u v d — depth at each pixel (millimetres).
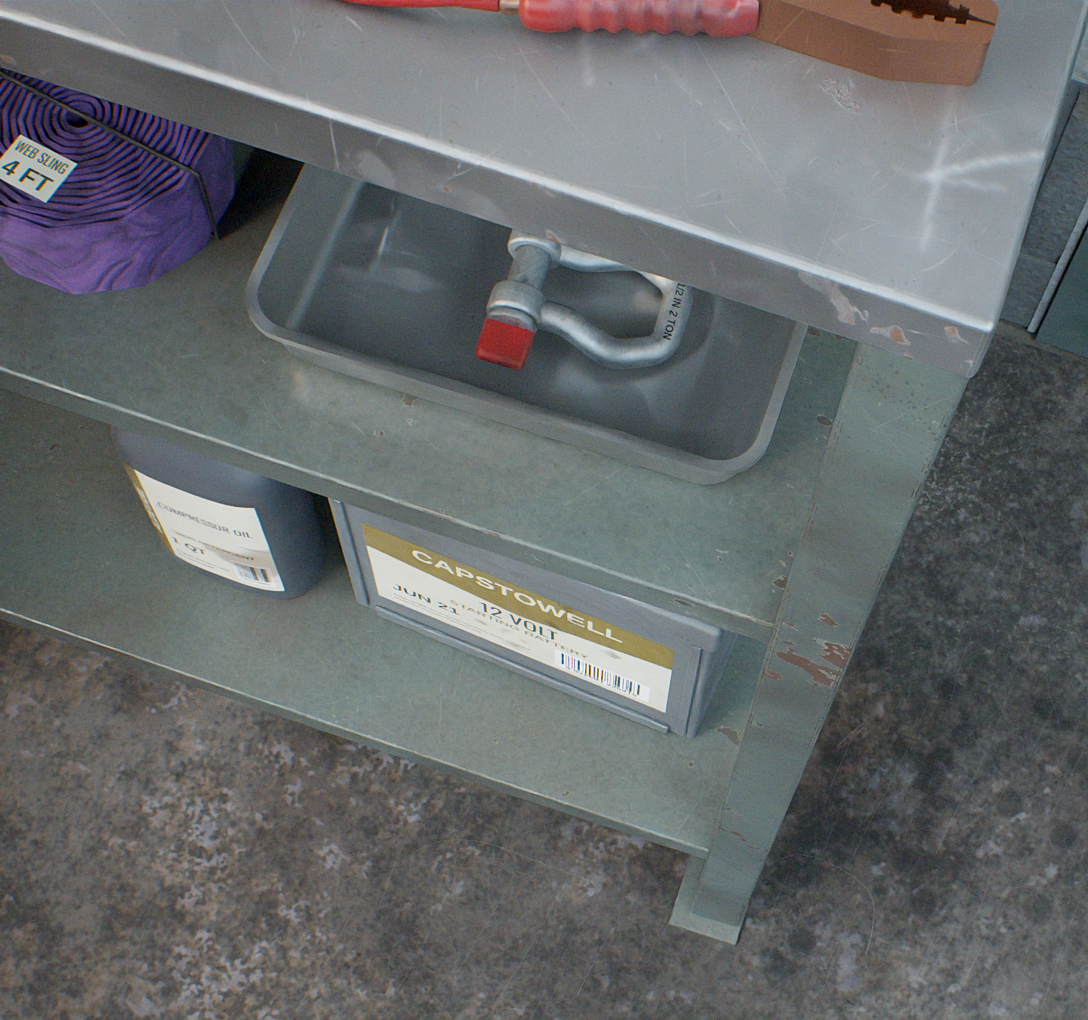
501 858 1282
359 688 1135
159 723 1275
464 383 748
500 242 817
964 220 503
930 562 1413
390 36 496
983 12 507
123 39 483
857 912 1309
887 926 1308
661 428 797
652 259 507
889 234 498
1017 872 1337
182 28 487
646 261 509
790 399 813
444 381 747
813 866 1315
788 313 513
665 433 797
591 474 786
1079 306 1437
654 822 1135
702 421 801
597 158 492
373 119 486
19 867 1224
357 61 492
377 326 793
